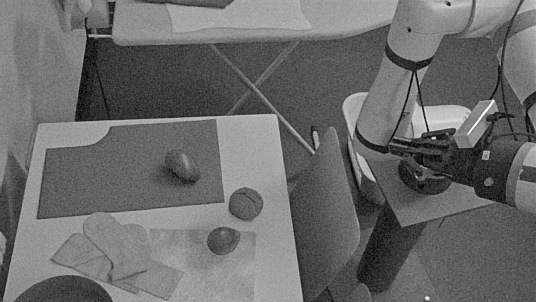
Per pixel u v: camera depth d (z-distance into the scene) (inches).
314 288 59.42
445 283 82.68
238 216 54.16
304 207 64.27
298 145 97.35
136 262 50.03
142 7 64.32
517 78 37.24
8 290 48.81
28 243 51.68
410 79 42.65
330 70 109.42
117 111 99.85
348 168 94.83
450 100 106.06
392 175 59.36
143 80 104.93
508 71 38.06
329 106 103.49
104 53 108.78
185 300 48.95
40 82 76.35
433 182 56.72
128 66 106.97
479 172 31.73
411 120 51.07
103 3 62.41
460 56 113.90
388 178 59.09
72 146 58.83
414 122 50.95
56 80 84.03
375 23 65.11
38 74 75.68
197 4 64.60
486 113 31.30
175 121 61.74
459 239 87.44
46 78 79.14
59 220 53.34
